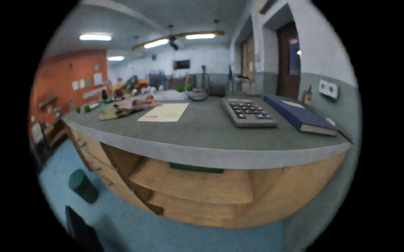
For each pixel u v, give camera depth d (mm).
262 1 441
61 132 1227
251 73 2804
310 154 106
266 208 250
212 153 140
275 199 213
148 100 351
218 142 151
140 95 602
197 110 284
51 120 858
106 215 486
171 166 442
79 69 1743
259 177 291
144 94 603
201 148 140
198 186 363
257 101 390
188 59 5242
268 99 354
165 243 416
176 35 2557
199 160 150
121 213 582
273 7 417
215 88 439
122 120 239
